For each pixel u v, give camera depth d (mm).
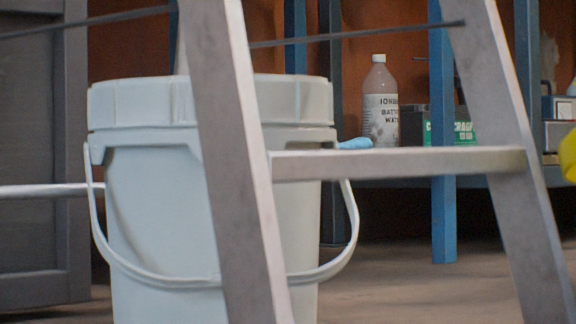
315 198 1529
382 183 2864
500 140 1340
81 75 1790
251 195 1041
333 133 1534
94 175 2579
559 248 1308
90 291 1797
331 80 2981
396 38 3234
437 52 2473
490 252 2698
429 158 1200
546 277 1306
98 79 2588
